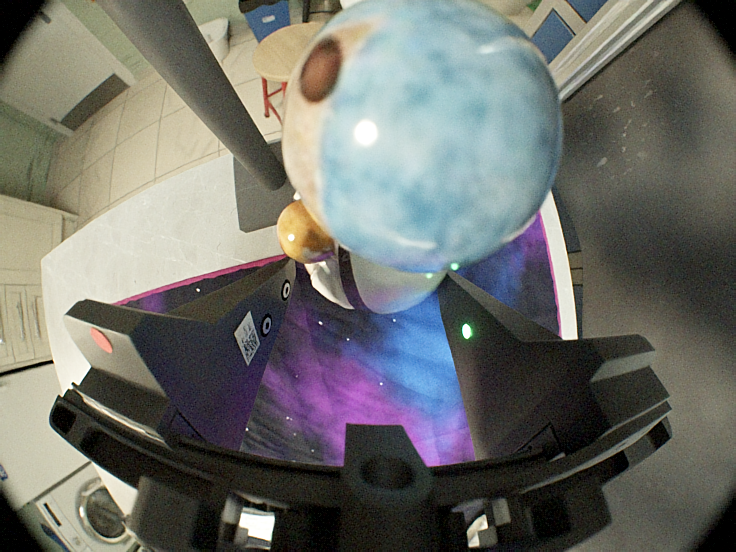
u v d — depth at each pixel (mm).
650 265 111
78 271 158
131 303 162
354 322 173
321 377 170
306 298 171
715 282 55
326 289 110
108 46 551
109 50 583
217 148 1001
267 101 865
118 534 450
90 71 606
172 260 167
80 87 645
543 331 62
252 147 106
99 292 160
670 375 87
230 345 61
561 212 264
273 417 168
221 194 171
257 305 75
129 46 663
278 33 578
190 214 169
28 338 465
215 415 54
